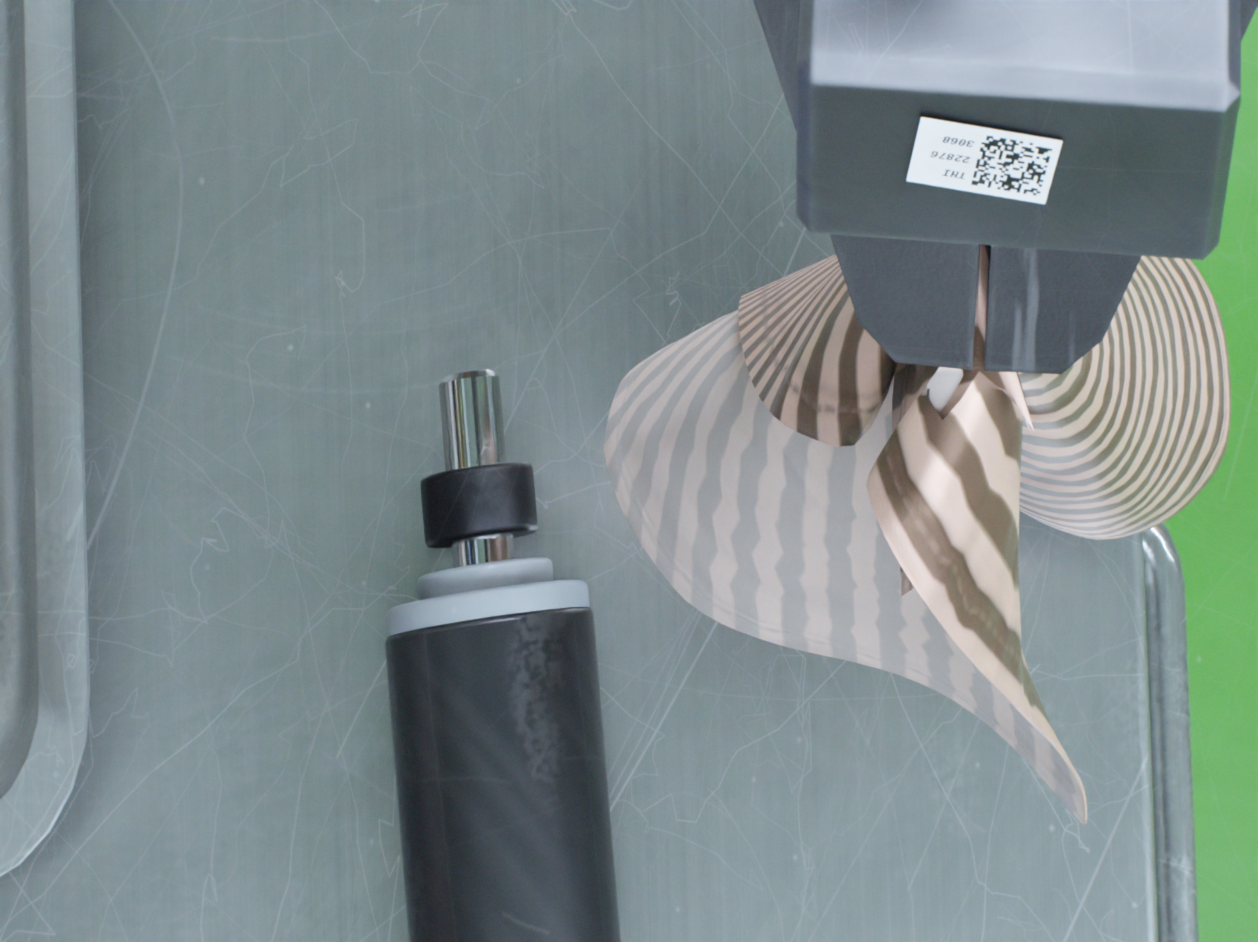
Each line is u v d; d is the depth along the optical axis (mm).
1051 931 701
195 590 705
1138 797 703
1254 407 1590
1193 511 1587
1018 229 355
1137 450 590
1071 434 552
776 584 598
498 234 709
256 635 704
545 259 708
